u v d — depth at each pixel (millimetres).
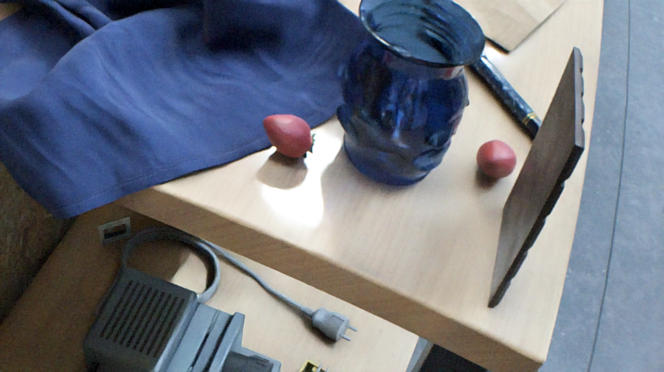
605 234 1321
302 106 418
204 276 1156
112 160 404
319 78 423
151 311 977
